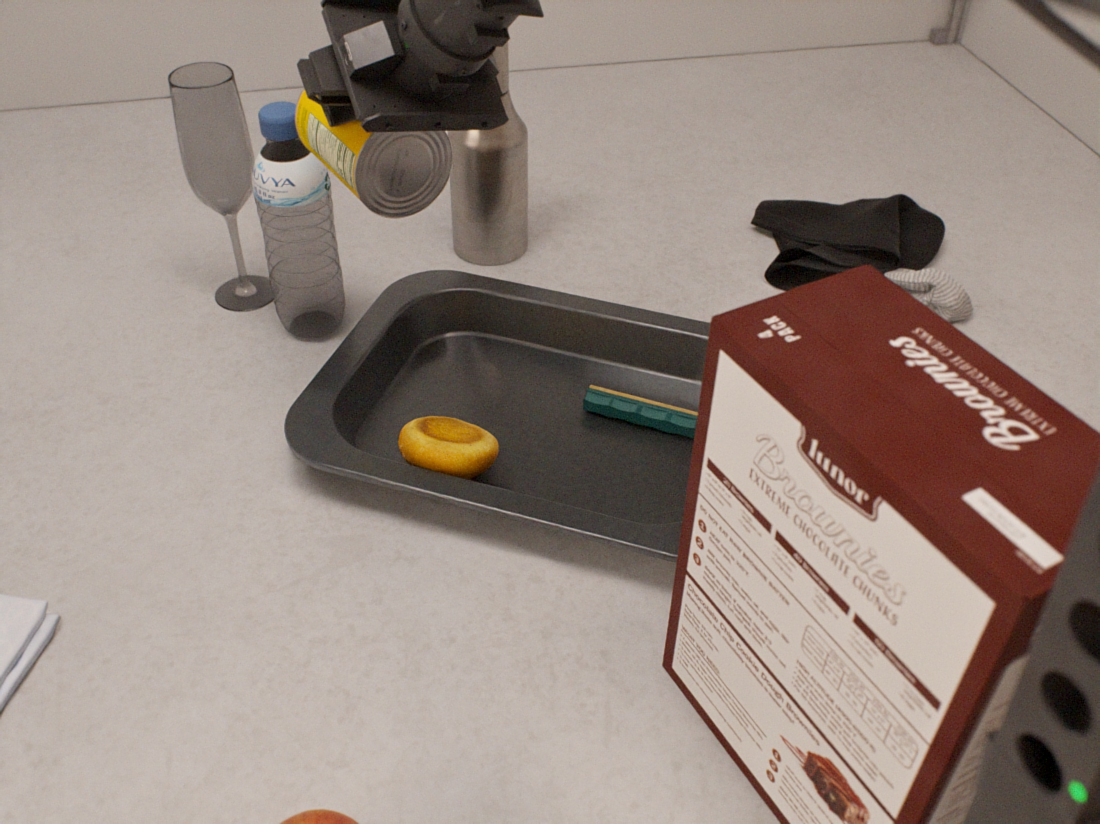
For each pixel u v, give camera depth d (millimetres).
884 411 459
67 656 695
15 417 869
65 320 969
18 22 1224
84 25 1241
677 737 657
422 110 691
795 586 519
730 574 573
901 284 985
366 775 635
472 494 756
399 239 1080
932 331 503
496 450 798
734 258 1062
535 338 946
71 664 691
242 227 1093
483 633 714
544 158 1212
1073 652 274
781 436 489
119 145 1222
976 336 971
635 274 1038
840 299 521
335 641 707
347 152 721
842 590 484
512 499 753
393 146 720
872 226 1041
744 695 604
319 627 716
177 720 661
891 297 523
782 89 1359
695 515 588
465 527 786
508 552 768
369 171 722
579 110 1305
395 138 718
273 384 905
